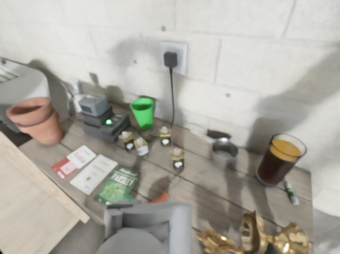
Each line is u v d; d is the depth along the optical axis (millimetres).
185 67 454
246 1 309
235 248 297
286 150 353
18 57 1103
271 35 320
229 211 376
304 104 362
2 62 1067
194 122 579
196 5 358
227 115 488
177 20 399
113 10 478
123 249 102
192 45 417
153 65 523
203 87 474
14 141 1745
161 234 149
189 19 383
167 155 513
